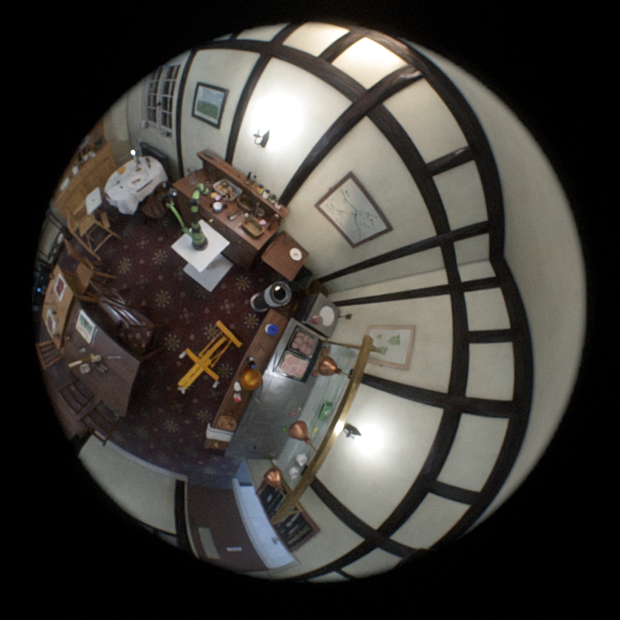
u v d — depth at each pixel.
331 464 0.719
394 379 0.888
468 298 0.682
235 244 1.372
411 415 0.623
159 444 0.728
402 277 1.381
